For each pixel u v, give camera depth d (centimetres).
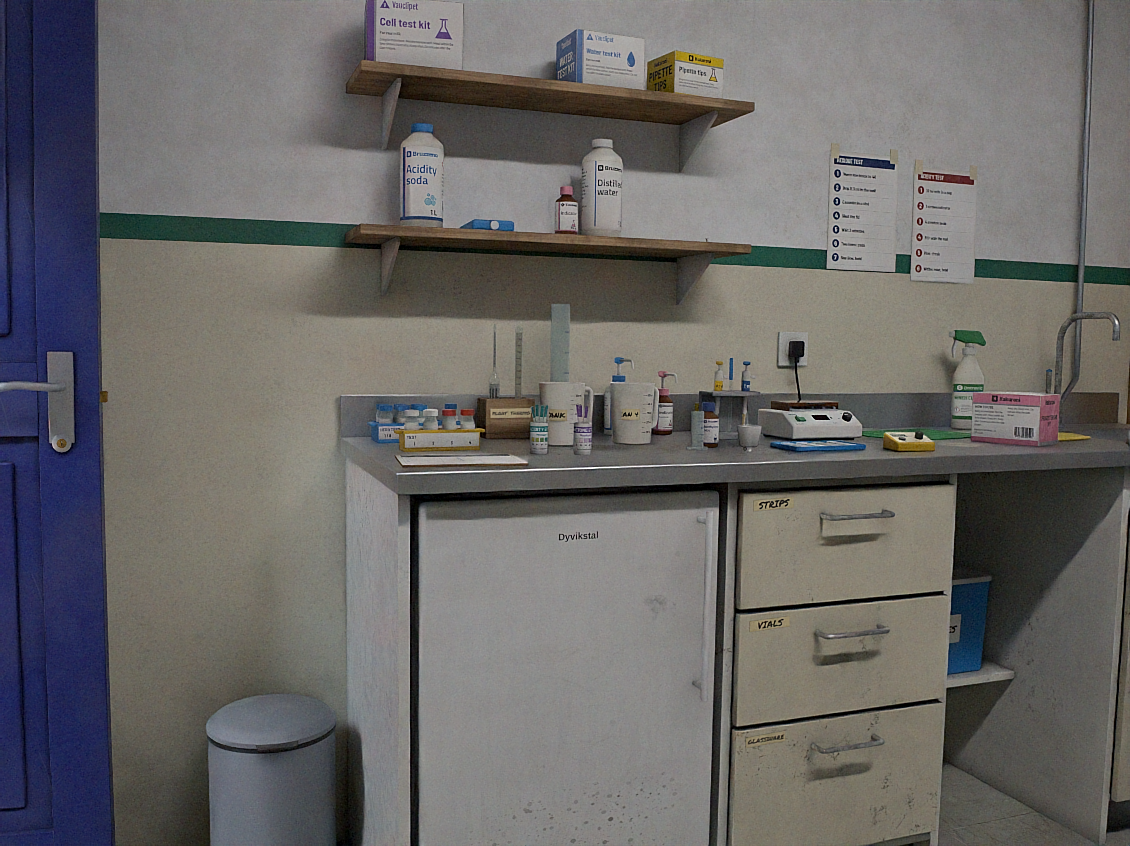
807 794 193.0
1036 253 278.7
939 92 263.4
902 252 263.1
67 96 172.8
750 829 189.2
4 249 172.4
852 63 253.6
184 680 209.5
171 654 208.2
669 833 184.8
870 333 261.5
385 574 174.4
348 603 215.9
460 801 170.3
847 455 193.9
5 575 176.4
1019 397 218.7
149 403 203.2
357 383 217.3
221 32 202.4
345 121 212.1
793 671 189.7
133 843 208.3
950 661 244.1
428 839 168.9
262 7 204.7
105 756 182.8
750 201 246.5
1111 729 222.6
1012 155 273.2
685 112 224.9
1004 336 276.9
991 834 229.7
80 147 174.0
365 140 213.9
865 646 195.0
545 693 174.2
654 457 185.9
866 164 256.7
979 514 259.0
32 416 175.2
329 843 198.7
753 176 246.3
